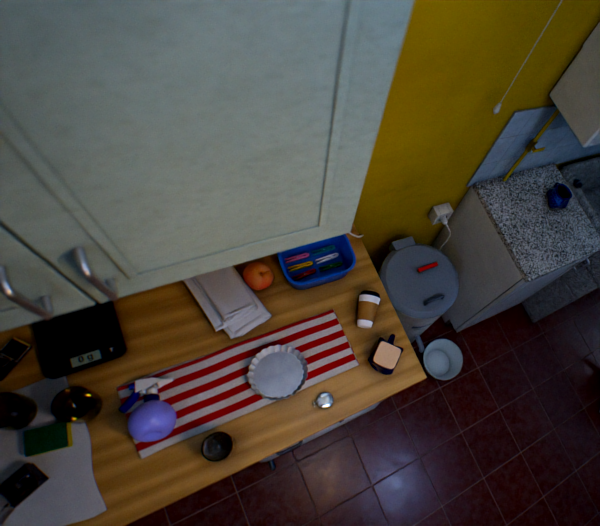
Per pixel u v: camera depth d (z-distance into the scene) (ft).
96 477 2.957
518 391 7.696
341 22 1.197
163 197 1.500
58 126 1.061
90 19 0.878
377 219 5.162
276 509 5.650
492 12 2.887
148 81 1.075
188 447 3.243
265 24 1.091
